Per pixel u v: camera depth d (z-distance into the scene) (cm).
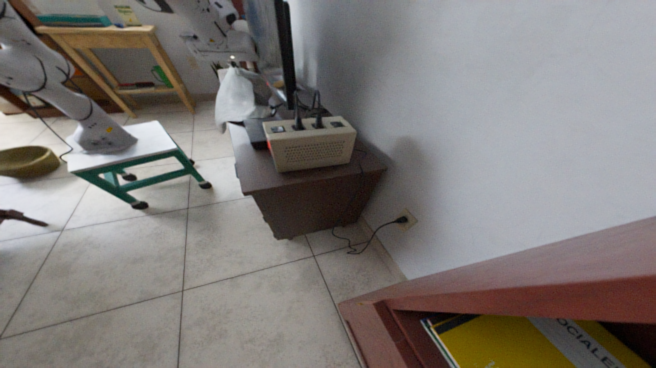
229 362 62.5
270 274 82.9
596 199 24.3
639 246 9.5
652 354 23.1
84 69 138.7
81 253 85.7
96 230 94.1
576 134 24.1
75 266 81.6
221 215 103.7
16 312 69.4
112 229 94.9
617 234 15.7
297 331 69.1
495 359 21.1
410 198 57.9
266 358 63.6
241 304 74.4
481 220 39.4
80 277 78.7
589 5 20.4
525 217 32.1
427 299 17.2
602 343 22.6
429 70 39.1
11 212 83.0
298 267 85.6
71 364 60.6
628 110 20.3
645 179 20.7
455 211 44.6
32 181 115.3
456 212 44.4
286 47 52.0
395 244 75.6
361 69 59.1
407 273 74.5
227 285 79.0
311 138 42.5
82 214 100.3
